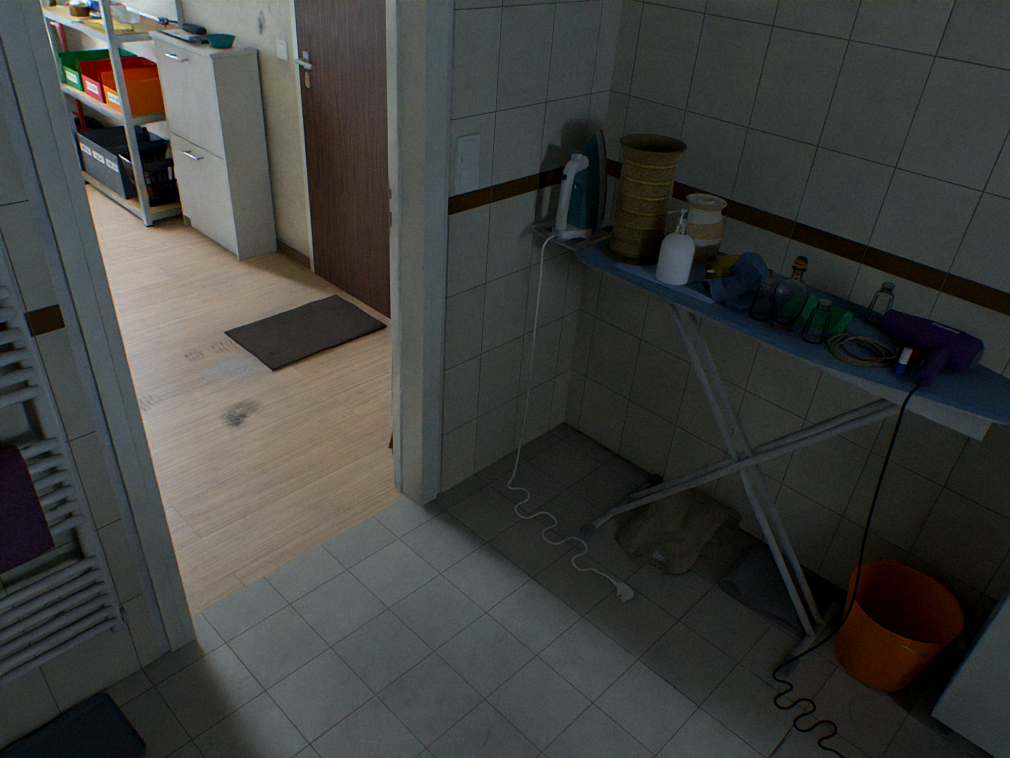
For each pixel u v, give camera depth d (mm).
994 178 1697
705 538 2396
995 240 1740
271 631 2113
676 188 2278
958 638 1984
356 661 2052
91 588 1665
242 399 3004
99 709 1884
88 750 1797
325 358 3291
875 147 1848
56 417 1446
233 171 3769
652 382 2623
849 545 2307
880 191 1877
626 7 2177
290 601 2203
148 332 3371
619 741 1910
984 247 1761
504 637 2148
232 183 3793
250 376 3140
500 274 2331
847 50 1813
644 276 2009
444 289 2192
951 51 1667
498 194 2164
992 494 1952
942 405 1625
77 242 1399
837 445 2213
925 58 1706
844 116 1872
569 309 2693
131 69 4135
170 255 4025
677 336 2477
